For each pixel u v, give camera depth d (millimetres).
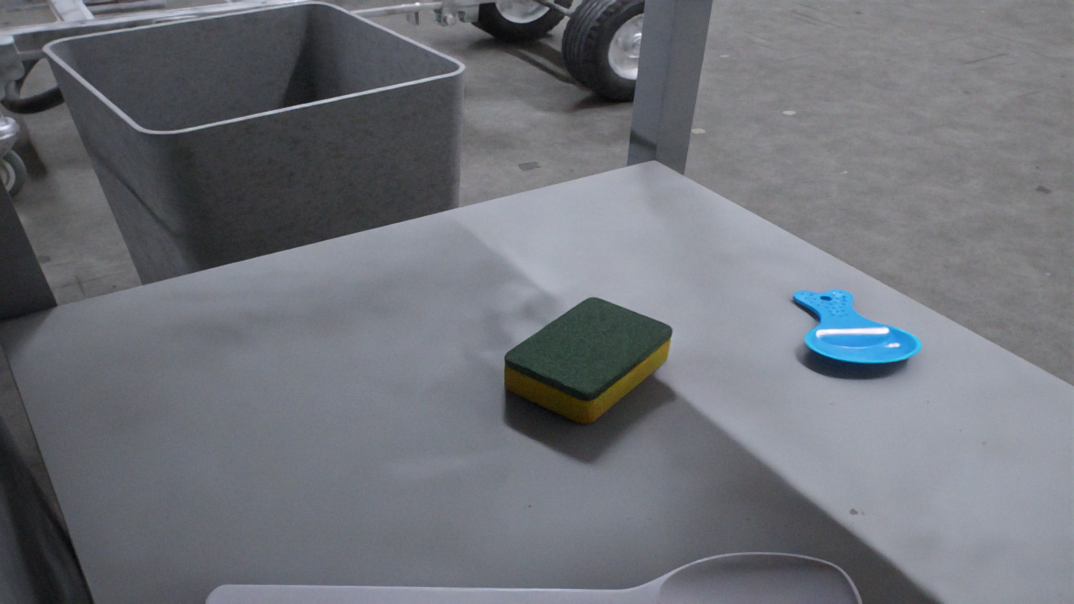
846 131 1663
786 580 443
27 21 2101
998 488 510
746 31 2160
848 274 699
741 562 448
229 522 476
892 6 2371
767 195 1438
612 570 455
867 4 2382
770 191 1450
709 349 613
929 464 525
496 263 701
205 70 1007
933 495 504
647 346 567
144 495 491
